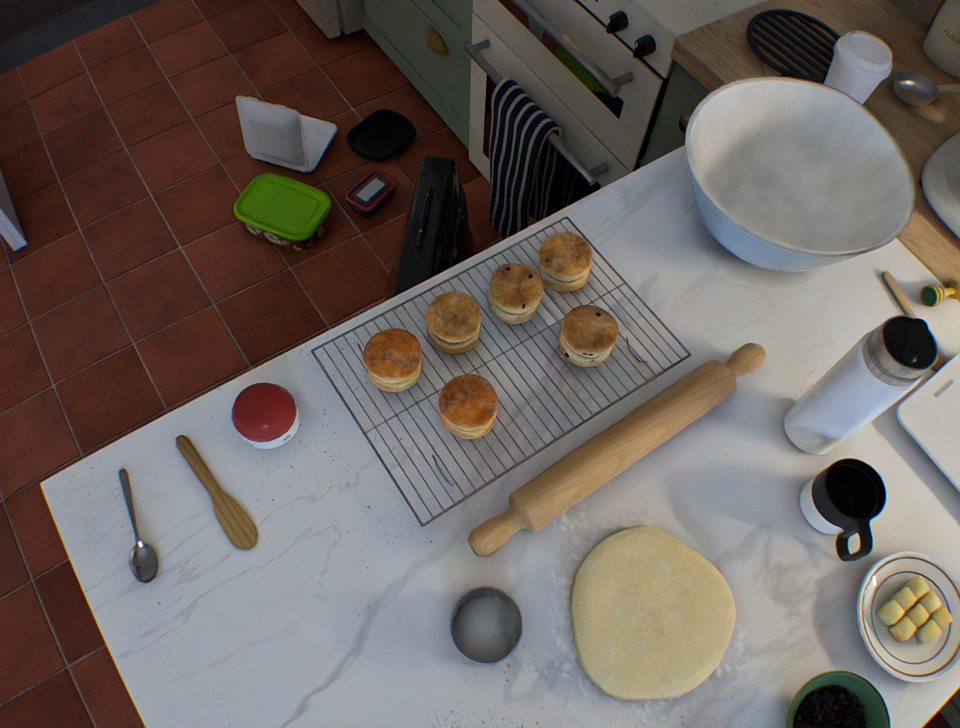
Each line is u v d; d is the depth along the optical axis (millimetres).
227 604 706
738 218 943
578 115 1497
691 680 673
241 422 742
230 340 1868
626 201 974
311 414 805
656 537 737
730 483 790
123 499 750
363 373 832
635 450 759
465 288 895
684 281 916
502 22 1568
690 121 862
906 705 683
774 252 803
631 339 871
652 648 685
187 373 1818
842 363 699
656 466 795
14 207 2043
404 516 755
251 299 1929
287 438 777
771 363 865
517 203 1762
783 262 826
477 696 678
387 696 674
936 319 908
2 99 2261
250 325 1892
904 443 823
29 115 2224
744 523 770
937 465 796
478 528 719
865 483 754
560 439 805
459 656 694
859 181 908
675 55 1161
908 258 952
